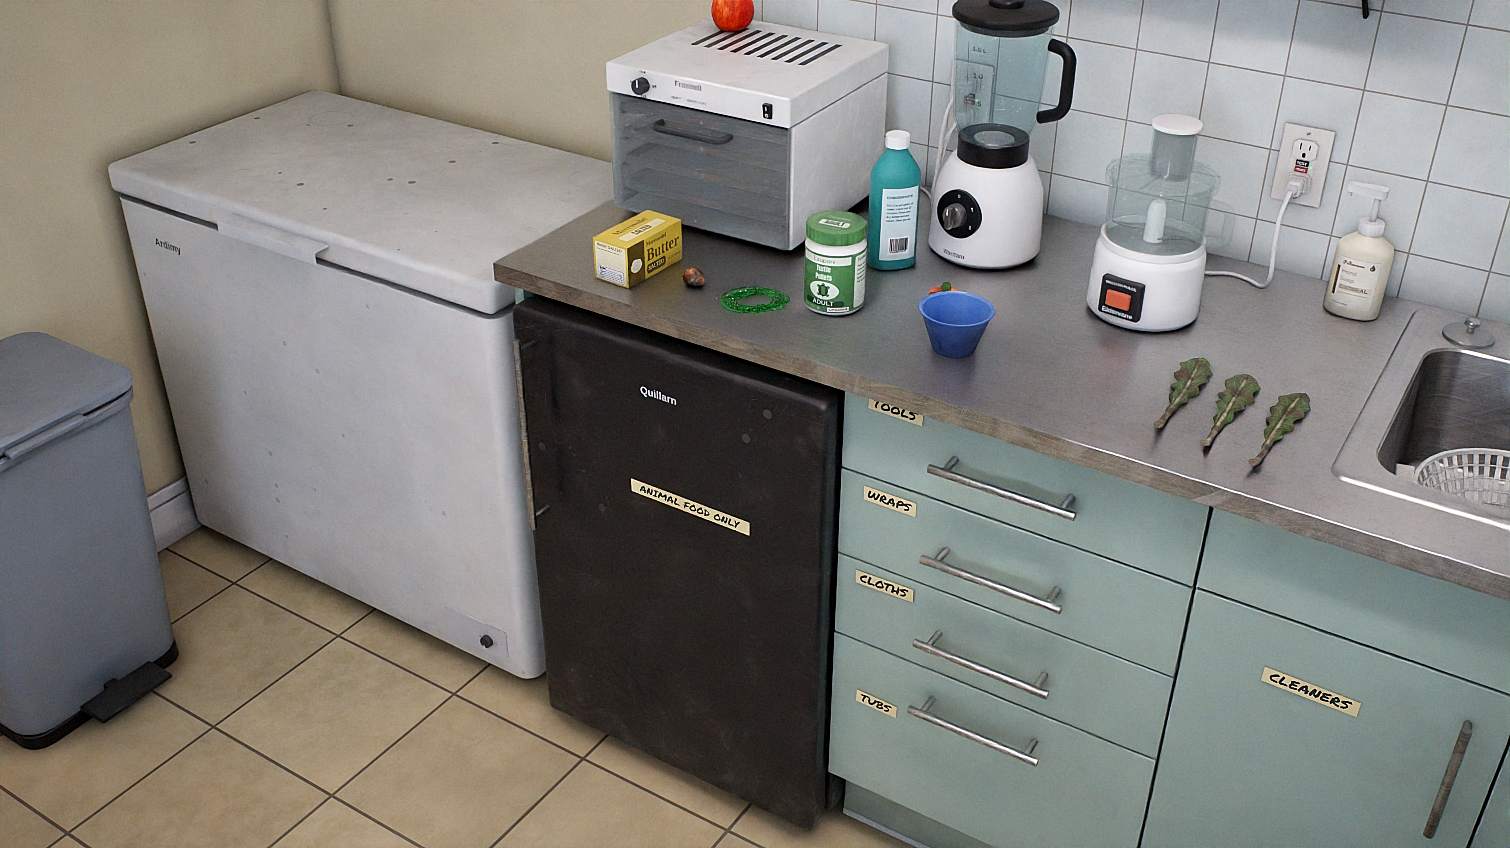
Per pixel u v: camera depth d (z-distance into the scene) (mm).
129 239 2750
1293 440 1702
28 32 2453
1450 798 1676
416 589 2682
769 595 2108
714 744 2340
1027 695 1971
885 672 2104
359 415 2532
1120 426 1727
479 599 2582
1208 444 1665
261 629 2801
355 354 2458
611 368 2076
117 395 2388
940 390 1799
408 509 2578
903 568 1992
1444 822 1695
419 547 2614
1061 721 1964
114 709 2515
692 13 2501
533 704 2624
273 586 2918
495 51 2794
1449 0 1823
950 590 1963
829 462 1946
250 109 2905
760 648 2172
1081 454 1699
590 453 2186
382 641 2773
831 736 2234
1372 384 1817
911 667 2070
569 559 2332
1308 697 1721
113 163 2621
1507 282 1938
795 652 2132
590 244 2171
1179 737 1859
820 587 2050
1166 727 1864
